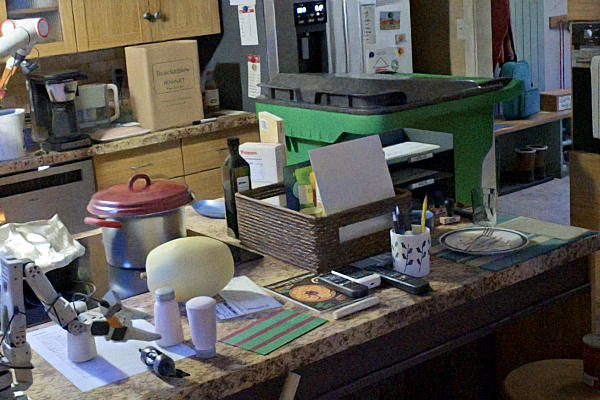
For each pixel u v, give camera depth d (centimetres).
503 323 202.9
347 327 174.2
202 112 432.2
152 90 414.7
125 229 217.4
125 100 472.1
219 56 471.5
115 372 163.6
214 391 157.6
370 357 182.0
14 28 362.2
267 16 430.1
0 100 385.3
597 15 355.1
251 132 445.1
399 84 344.8
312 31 439.6
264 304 190.1
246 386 161.4
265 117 281.2
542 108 633.6
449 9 498.1
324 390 176.1
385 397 227.7
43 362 171.0
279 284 199.9
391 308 181.6
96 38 422.6
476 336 198.2
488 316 200.9
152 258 192.0
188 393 154.6
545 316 233.3
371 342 181.7
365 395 223.7
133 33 432.9
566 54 673.0
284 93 379.9
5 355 152.0
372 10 458.3
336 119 347.4
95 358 170.6
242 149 265.9
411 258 196.0
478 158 371.7
